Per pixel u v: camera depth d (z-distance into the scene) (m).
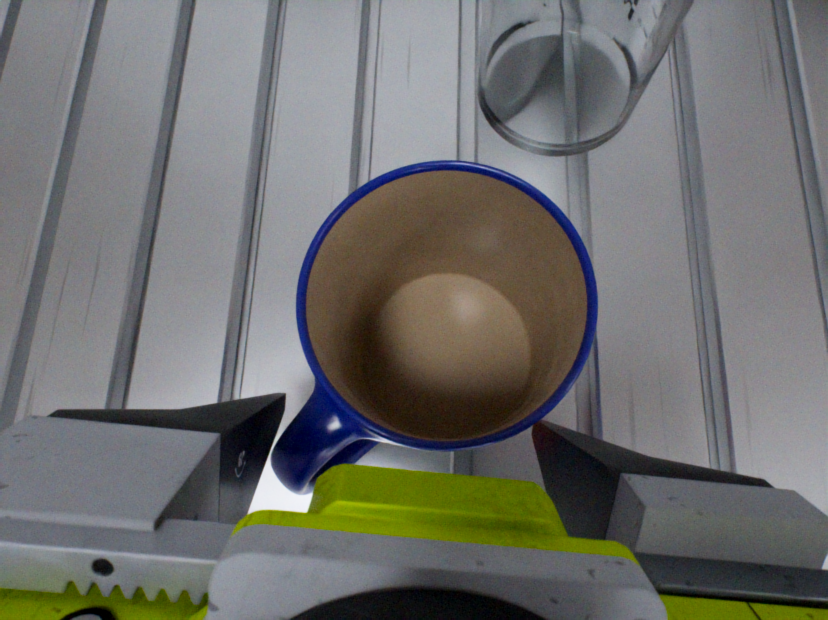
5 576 0.070
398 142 0.261
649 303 0.232
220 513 0.106
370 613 0.055
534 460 0.219
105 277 0.255
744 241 0.236
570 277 0.147
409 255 0.205
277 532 0.061
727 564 0.096
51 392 0.242
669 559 0.095
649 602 0.060
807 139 0.249
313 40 0.281
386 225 0.171
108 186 0.267
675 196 0.243
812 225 0.245
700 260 0.244
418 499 0.067
